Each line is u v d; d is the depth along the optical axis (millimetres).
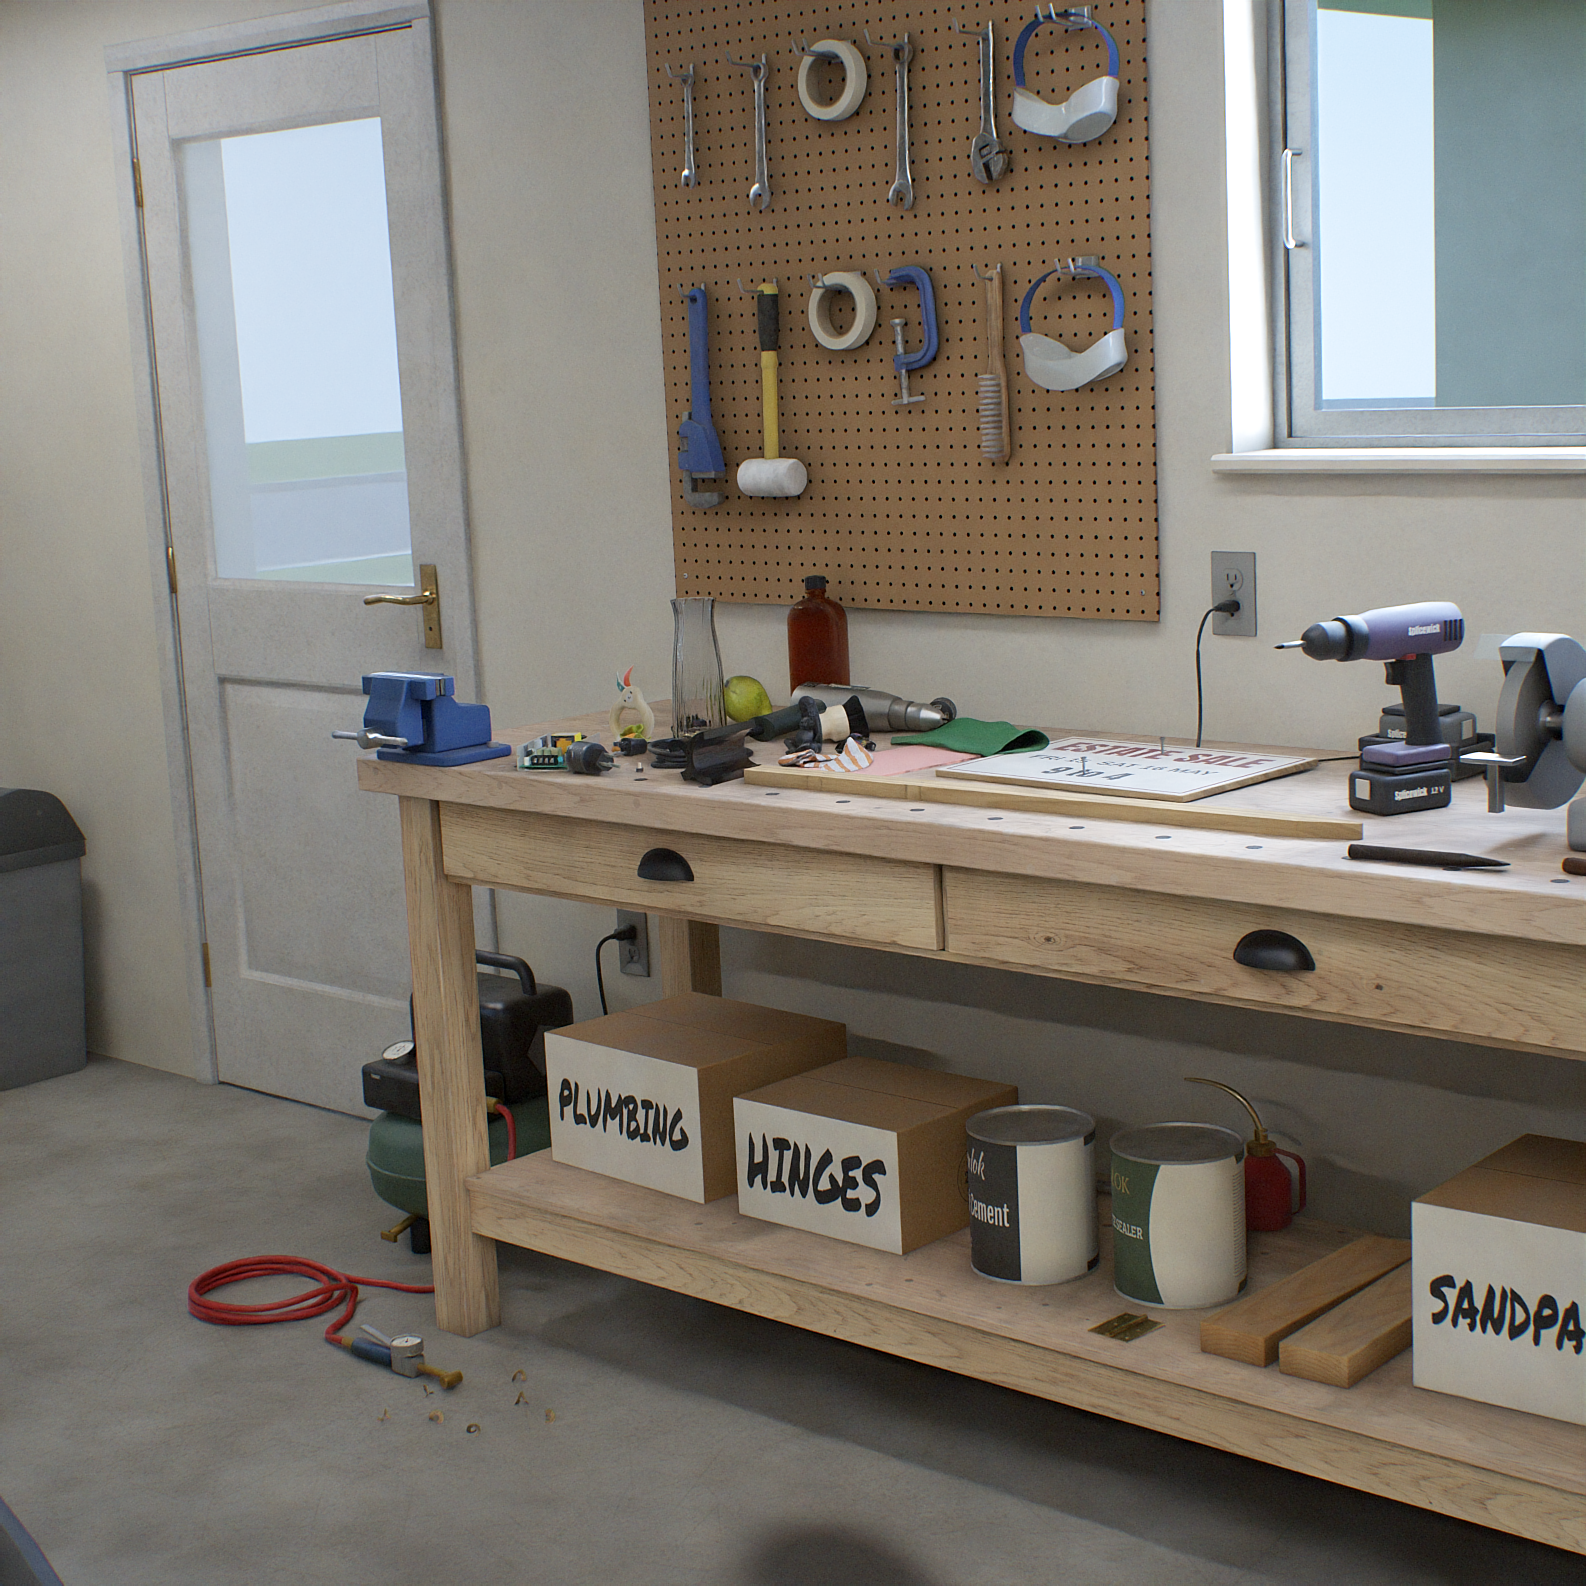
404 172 4663
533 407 4532
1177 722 3740
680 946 4321
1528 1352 2957
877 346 3970
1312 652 3027
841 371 4025
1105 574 3755
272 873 5263
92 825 5663
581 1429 3670
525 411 4547
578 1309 4123
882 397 3979
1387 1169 3623
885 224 3923
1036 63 3698
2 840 5443
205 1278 4258
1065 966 3148
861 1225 3610
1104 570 3755
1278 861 2862
